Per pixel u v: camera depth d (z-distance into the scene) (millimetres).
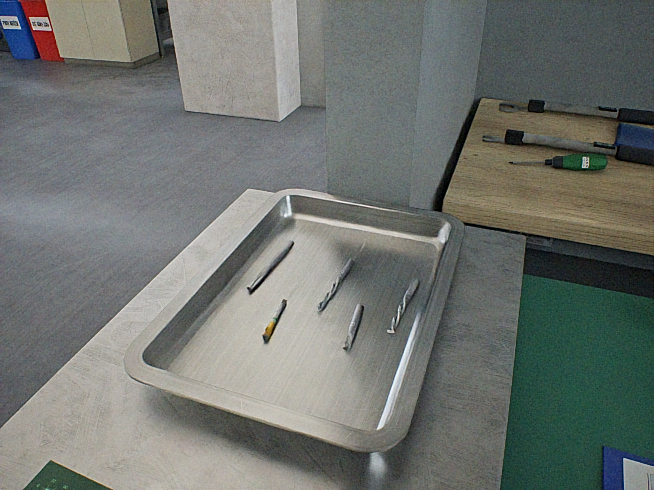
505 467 492
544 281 732
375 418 431
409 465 398
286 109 3696
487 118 1274
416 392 414
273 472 394
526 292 712
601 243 870
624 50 1233
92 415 438
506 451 507
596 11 1210
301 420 393
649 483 469
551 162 1031
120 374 477
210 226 693
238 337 512
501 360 488
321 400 447
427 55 633
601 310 679
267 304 553
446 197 939
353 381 464
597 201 924
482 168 1038
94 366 485
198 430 426
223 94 3668
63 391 460
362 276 592
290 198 695
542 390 570
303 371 475
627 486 467
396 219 658
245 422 433
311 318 534
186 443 416
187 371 475
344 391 455
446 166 1070
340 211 681
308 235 665
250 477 391
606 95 1304
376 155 684
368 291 570
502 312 545
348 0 587
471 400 450
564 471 487
